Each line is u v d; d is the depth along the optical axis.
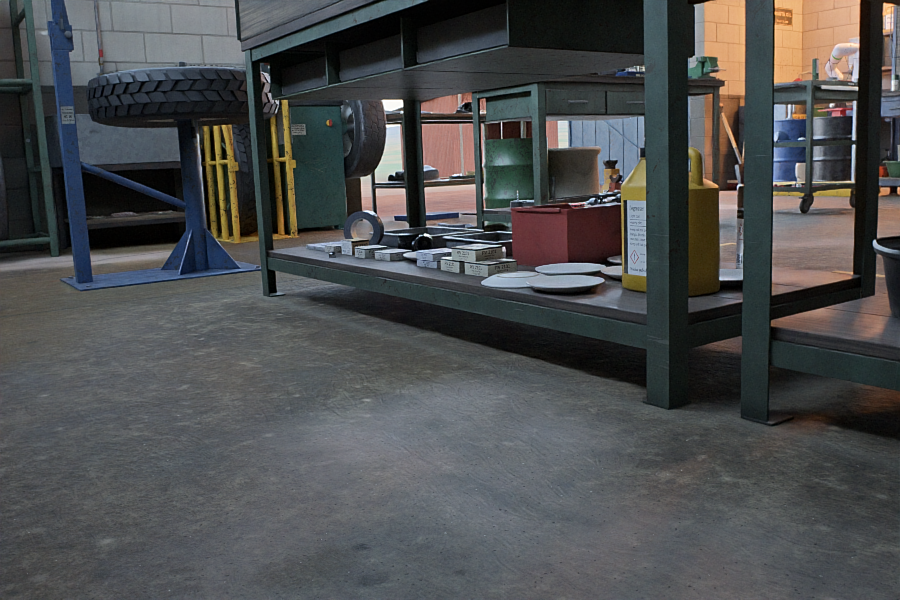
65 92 3.314
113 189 5.539
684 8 1.334
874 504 1.004
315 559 0.932
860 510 0.989
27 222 5.260
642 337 1.456
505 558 0.916
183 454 1.301
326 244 2.883
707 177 8.961
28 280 3.686
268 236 2.906
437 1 2.090
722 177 9.106
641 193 1.635
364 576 0.889
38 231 5.239
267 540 0.985
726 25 8.874
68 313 2.721
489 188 5.096
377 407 1.513
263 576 0.897
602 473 1.150
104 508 1.098
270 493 1.129
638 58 2.044
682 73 1.347
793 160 7.694
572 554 0.918
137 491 1.154
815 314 1.376
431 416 1.445
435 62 1.969
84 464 1.271
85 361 1.992
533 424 1.377
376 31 2.520
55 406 1.605
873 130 1.695
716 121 4.972
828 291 1.686
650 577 0.859
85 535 1.015
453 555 0.928
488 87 2.696
